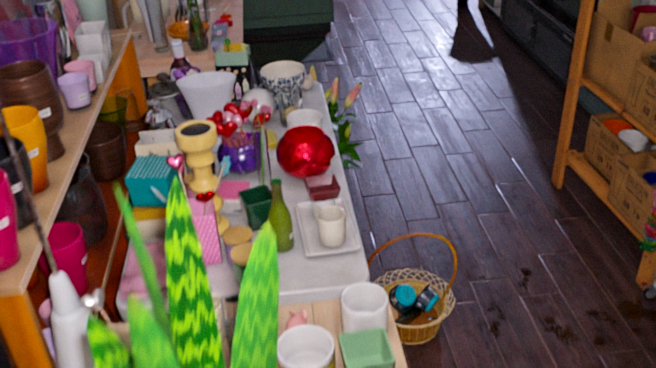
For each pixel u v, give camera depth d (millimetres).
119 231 1952
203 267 630
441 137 3650
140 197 1686
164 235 1743
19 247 1255
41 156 1419
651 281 2508
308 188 1721
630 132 2855
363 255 1642
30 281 1709
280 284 1563
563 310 2476
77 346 1226
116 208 2034
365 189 3239
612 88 2683
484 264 2720
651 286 2462
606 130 2865
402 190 3217
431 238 2884
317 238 1699
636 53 2492
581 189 3155
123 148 2147
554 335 2371
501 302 2527
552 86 4146
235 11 2995
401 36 5019
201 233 1581
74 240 1700
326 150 1892
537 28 4352
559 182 3145
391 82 4307
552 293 2560
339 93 4199
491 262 2729
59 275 1179
